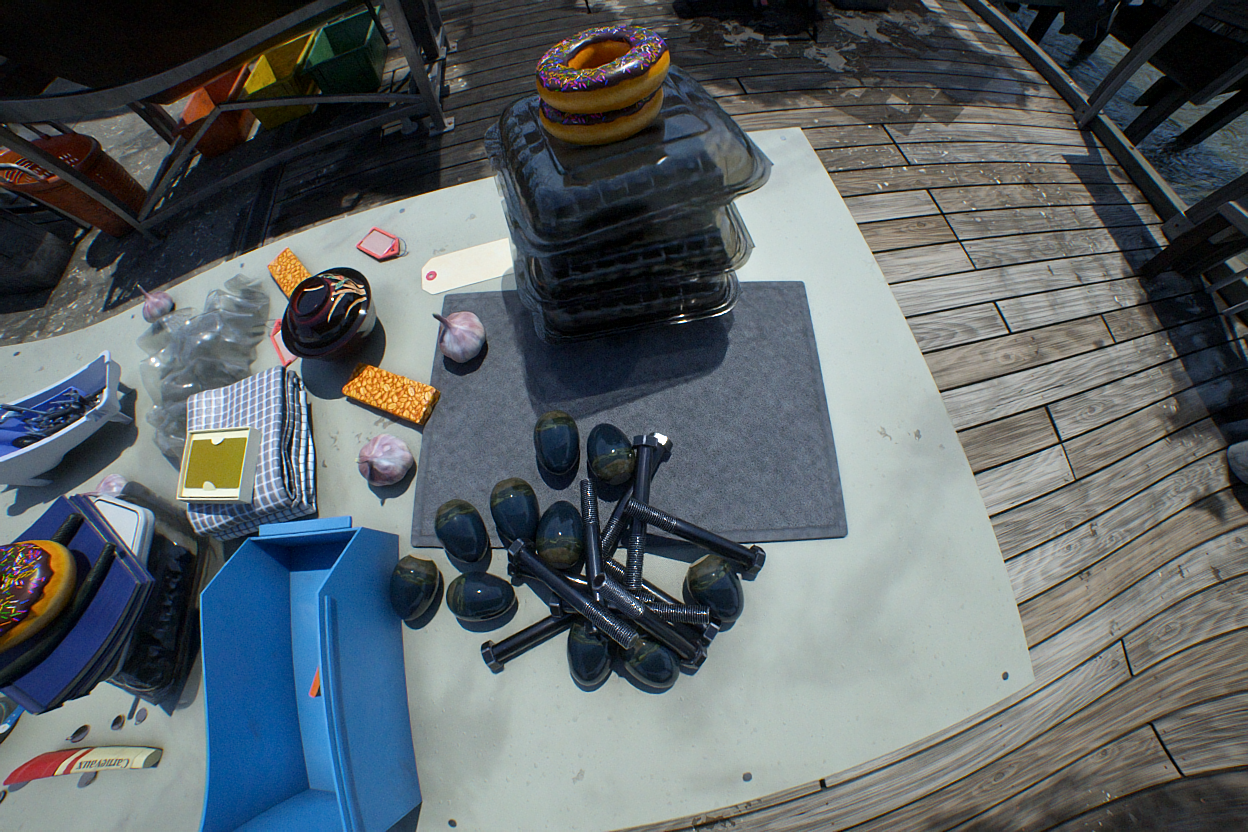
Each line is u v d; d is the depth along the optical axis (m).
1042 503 1.268
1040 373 1.426
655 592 0.409
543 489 0.458
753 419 0.479
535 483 0.460
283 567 0.419
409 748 0.366
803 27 2.186
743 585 0.426
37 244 1.709
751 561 0.413
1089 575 1.174
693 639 0.394
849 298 0.534
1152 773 0.945
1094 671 1.063
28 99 1.217
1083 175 1.815
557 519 0.405
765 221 0.577
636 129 0.334
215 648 0.298
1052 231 1.672
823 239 0.566
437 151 1.855
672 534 0.405
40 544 0.297
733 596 0.385
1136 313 1.519
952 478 0.455
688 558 0.436
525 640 0.395
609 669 0.378
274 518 0.428
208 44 1.411
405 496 0.461
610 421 0.482
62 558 0.297
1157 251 1.651
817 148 1.807
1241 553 1.153
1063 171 1.814
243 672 0.322
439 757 0.372
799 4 2.298
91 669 0.293
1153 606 1.113
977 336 1.480
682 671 0.400
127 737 0.357
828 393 0.492
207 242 1.762
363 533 0.384
